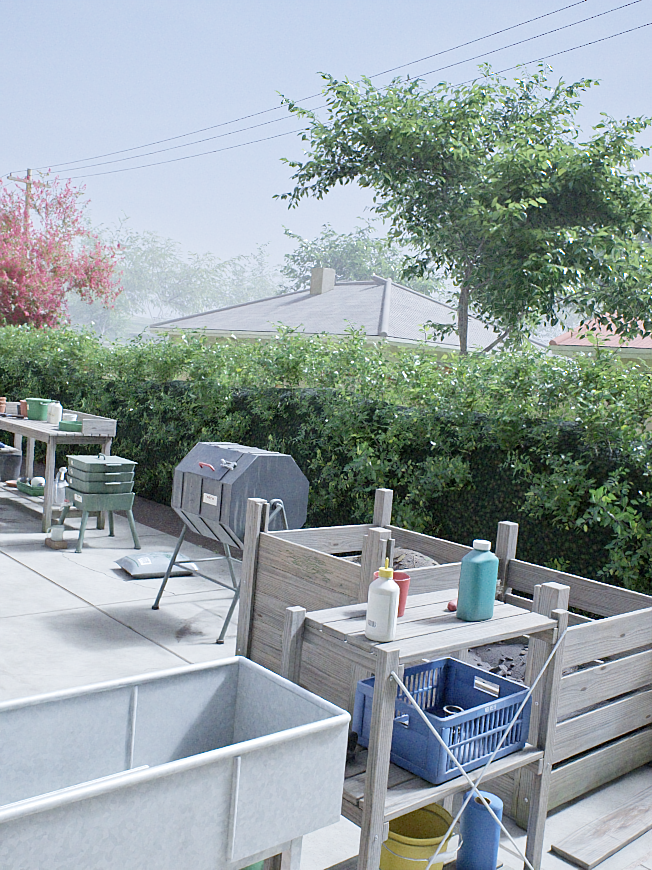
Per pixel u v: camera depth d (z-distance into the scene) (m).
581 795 3.175
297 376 7.116
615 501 4.857
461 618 2.219
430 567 3.705
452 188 16.813
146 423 8.826
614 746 3.227
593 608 3.703
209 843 1.587
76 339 10.441
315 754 1.745
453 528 5.672
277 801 1.689
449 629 2.143
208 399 7.854
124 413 9.252
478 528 5.503
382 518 4.656
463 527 5.603
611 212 15.313
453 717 2.083
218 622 4.896
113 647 4.330
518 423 5.339
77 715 1.818
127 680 1.885
